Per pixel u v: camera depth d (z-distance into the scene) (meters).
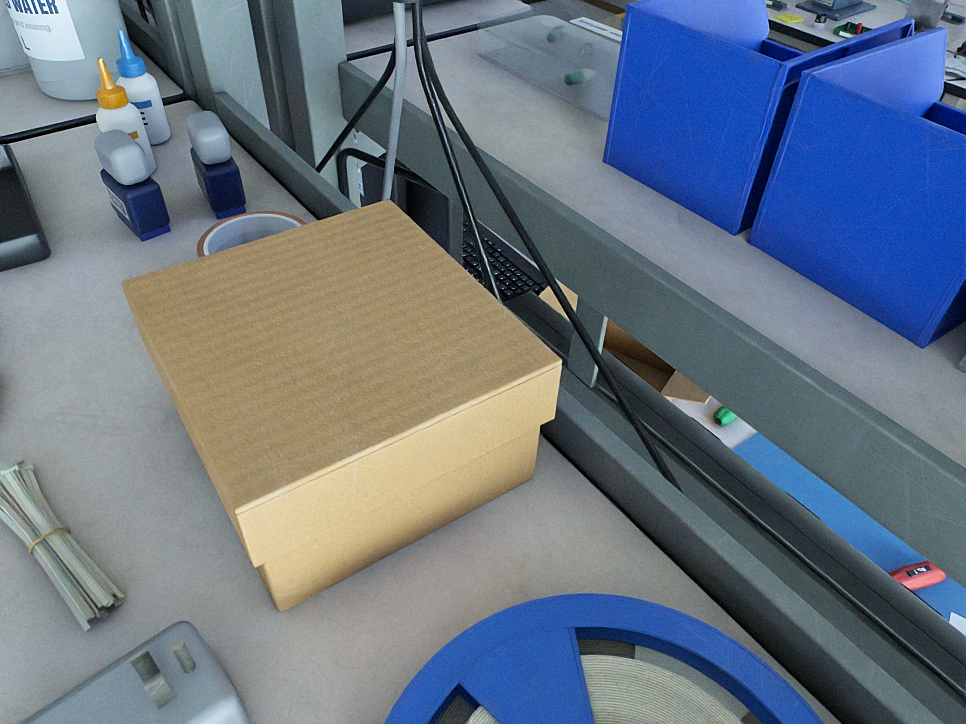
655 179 0.590
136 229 0.520
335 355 0.321
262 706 0.295
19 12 0.640
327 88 0.721
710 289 0.501
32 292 0.484
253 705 0.295
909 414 0.419
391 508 0.323
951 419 0.417
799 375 0.406
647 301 0.483
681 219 0.565
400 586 0.335
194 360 0.317
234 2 0.624
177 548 0.347
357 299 0.350
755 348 0.424
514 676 0.282
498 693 0.277
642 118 0.575
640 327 0.500
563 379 0.632
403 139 0.664
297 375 0.312
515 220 0.464
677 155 0.562
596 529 0.359
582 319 0.577
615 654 0.303
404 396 0.304
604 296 0.518
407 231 0.393
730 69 0.496
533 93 0.728
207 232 0.487
